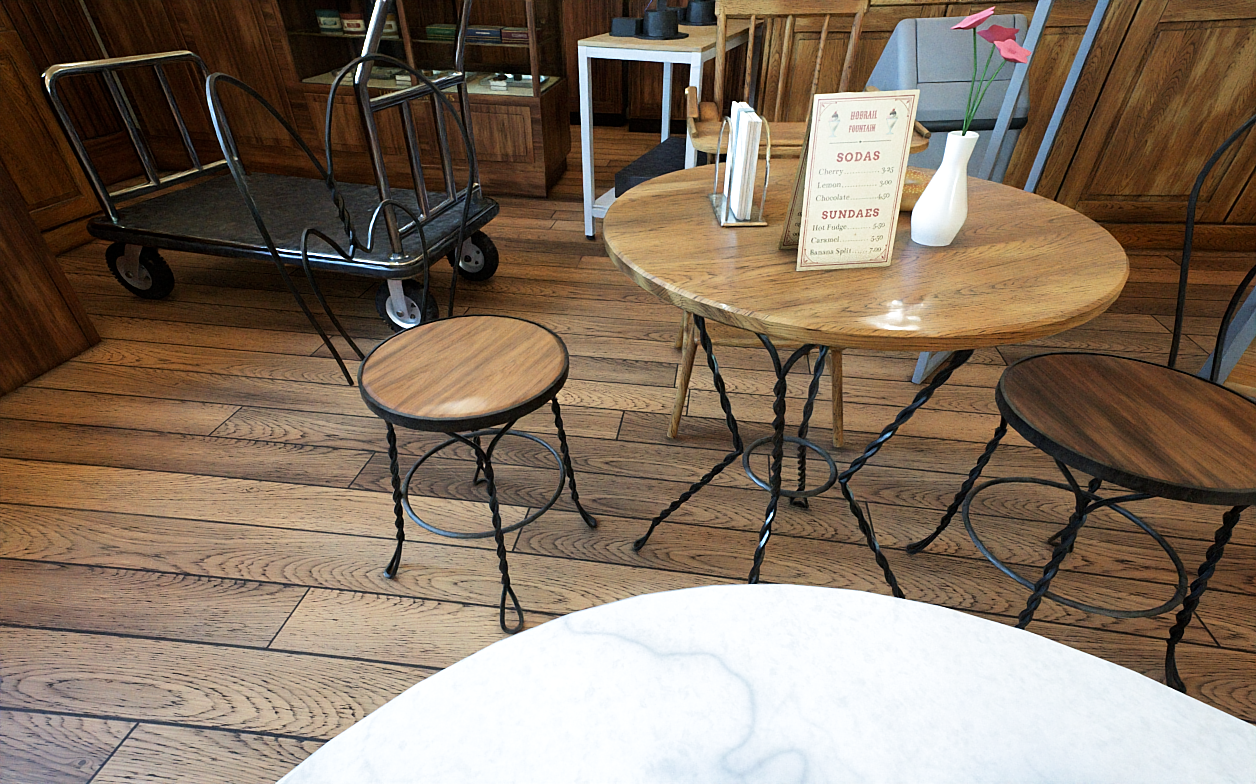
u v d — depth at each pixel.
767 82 2.550
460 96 2.123
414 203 2.299
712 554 1.345
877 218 0.695
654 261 0.729
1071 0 2.307
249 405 1.780
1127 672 0.318
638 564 1.322
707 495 1.492
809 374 1.930
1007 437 1.684
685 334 1.772
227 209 2.201
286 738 1.042
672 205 0.891
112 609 1.244
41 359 1.887
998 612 1.242
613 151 4.094
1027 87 1.843
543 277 2.504
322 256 1.902
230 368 1.935
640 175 2.764
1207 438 0.936
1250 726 0.299
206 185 2.405
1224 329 1.036
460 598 1.252
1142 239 2.686
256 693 1.103
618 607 0.340
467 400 1.000
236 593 1.268
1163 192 2.593
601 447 1.636
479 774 0.274
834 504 1.472
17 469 1.567
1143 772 0.281
